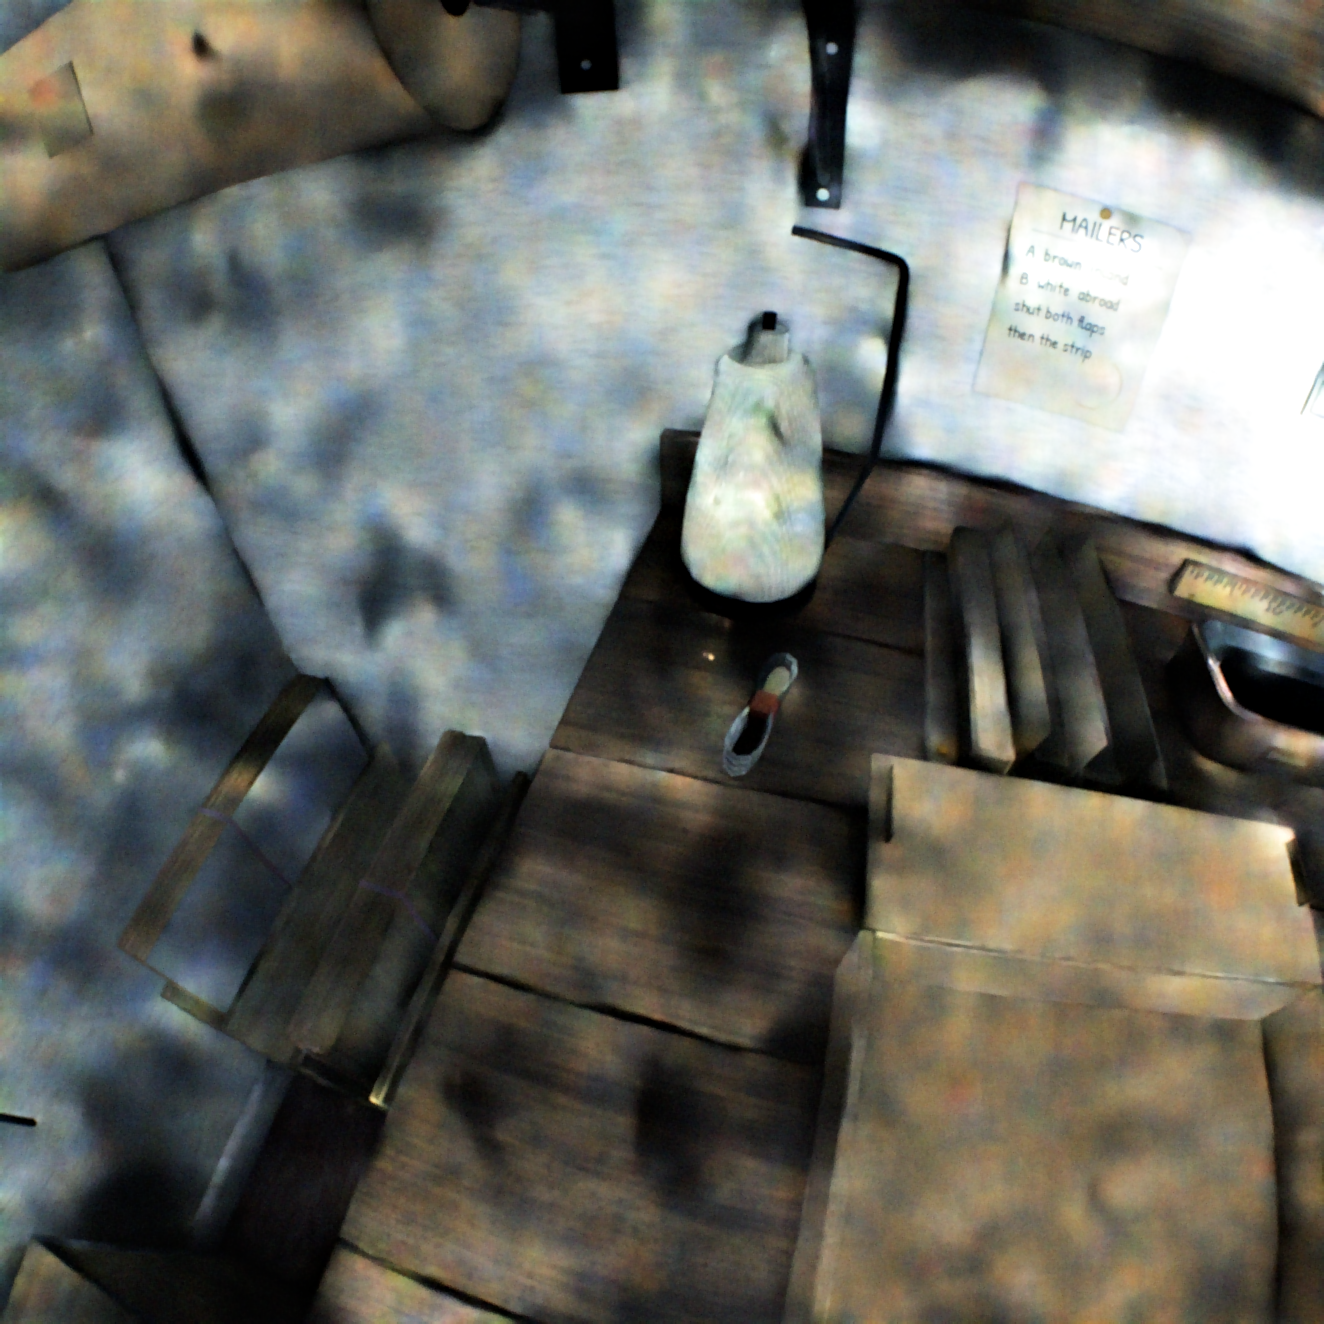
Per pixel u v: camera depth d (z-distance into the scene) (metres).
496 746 1.001
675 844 0.363
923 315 0.397
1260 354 0.309
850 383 0.458
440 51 0.230
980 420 0.443
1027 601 0.381
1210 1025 0.267
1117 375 0.371
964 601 0.417
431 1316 0.226
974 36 0.237
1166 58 0.197
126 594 0.658
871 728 0.404
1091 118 0.249
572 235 0.421
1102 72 0.223
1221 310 0.302
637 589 0.494
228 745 0.883
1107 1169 0.236
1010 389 0.414
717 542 0.427
